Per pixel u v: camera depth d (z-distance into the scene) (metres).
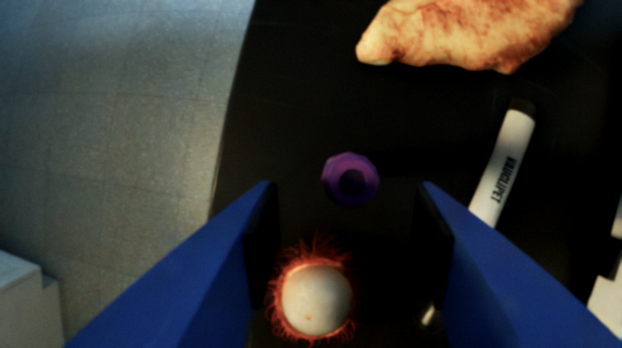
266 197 0.089
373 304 0.200
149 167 1.058
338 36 0.167
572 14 0.119
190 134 1.041
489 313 0.051
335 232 0.190
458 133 0.180
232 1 0.946
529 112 0.161
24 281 0.900
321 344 0.204
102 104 1.000
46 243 1.099
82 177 1.052
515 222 0.192
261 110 0.175
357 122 0.178
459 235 0.067
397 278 0.197
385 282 0.197
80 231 1.095
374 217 0.189
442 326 0.186
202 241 0.065
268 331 0.202
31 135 1.001
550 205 0.190
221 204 0.185
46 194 1.057
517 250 0.061
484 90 0.175
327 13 0.164
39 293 1.000
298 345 0.204
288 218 0.188
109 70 0.973
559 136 0.181
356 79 0.173
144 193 1.076
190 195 1.084
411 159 0.183
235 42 0.981
